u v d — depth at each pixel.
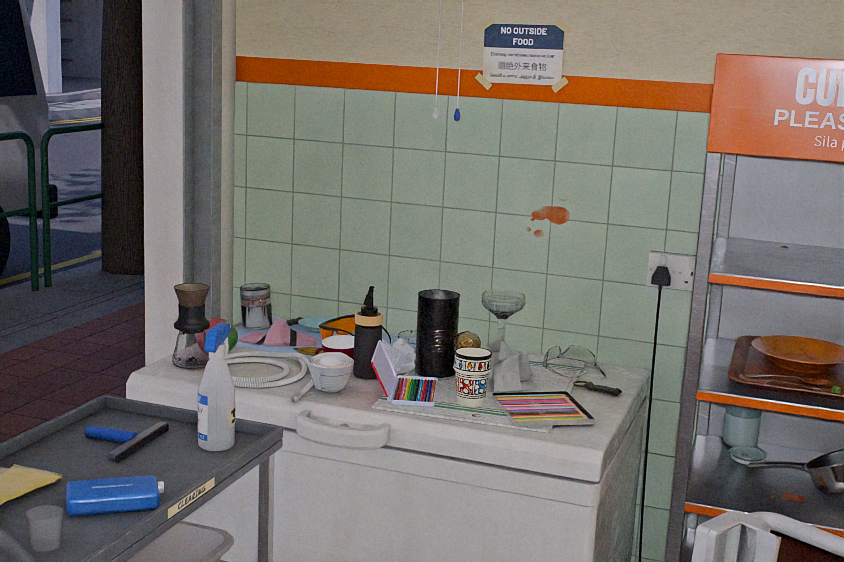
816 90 2.223
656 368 2.928
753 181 2.749
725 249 2.622
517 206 2.971
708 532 2.060
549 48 2.865
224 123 3.157
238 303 3.320
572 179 2.907
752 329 2.818
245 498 2.583
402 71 3.013
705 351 2.717
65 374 5.294
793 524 2.110
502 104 2.934
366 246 3.143
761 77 2.253
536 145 2.922
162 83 2.950
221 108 2.958
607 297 2.936
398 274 3.126
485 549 2.398
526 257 2.990
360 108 3.069
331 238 3.175
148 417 2.471
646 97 2.808
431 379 2.650
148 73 2.959
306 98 3.119
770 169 2.730
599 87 2.843
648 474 2.990
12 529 1.912
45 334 5.943
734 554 2.155
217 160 2.970
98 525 1.942
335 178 3.135
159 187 3.014
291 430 2.510
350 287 3.184
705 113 2.763
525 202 2.962
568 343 2.996
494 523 2.379
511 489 2.348
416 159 3.043
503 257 3.012
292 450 2.512
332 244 3.178
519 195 2.964
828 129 2.229
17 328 6.008
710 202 2.335
